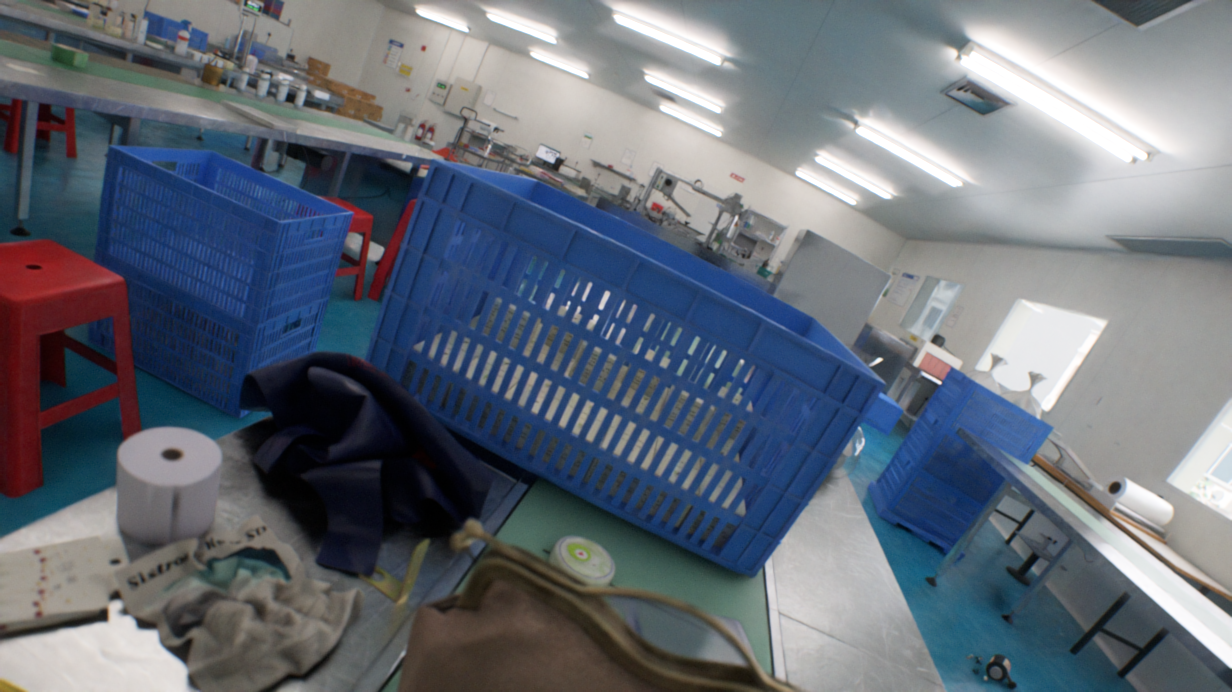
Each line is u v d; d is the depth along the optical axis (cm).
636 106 1052.4
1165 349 338.5
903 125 439.7
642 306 54.0
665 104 931.9
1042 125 299.4
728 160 1046.2
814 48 379.3
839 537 83.1
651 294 54.1
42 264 98.1
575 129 1086.7
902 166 563.8
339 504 40.7
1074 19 196.4
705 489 58.6
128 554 30.0
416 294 58.0
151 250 135.9
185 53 300.3
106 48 272.5
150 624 27.1
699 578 57.8
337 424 49.8
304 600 33.6
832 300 158.8
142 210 131.8
